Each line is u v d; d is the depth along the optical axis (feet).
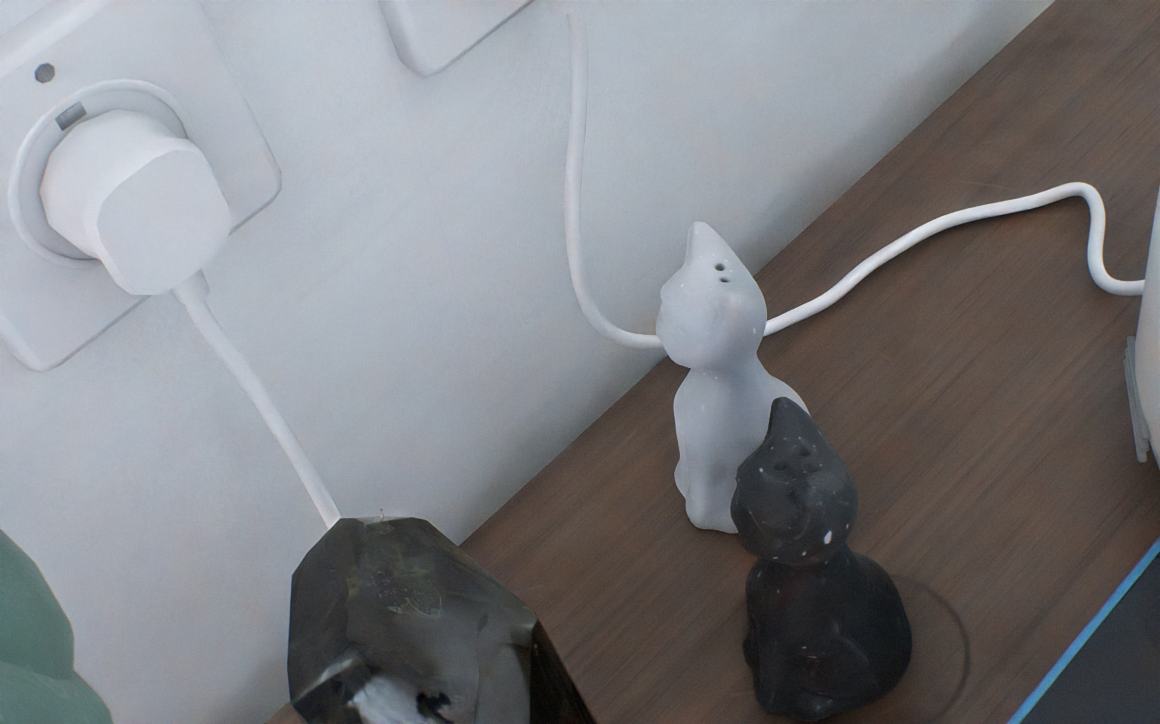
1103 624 1.338
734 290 1.439
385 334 1.623
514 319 1.770
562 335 1.853
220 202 1.229
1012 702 1.543
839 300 1.883
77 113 1.190
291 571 1.709
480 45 1.510
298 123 1.395
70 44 1.158
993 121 2.019
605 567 1.712
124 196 1.160
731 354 1.489
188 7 1.215
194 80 1.254
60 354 1.295
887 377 1.804
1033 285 1.849
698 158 1.871
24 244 1.216
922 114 2.214
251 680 1.756
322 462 1.654
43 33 1.143
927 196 1.961
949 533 1.668
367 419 1.672
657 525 1.734
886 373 1.807
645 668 1.631
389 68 1.440
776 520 1.322
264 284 1.464
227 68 1.272
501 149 1.608
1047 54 2.077
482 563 1.741
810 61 1.939
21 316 1.248
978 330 1.823
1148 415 1.576
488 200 1.634
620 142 1.745
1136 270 1.838
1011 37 2.291
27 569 0.227
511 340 1.785
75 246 1.252
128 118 1.197
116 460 1.442
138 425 1.439
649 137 1.779
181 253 1.226
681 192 1.881
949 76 2.215
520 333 1.791
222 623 1.670
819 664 1.494
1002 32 2.263
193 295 1.285
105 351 1.368
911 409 1.771
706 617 1.655
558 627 1.677
